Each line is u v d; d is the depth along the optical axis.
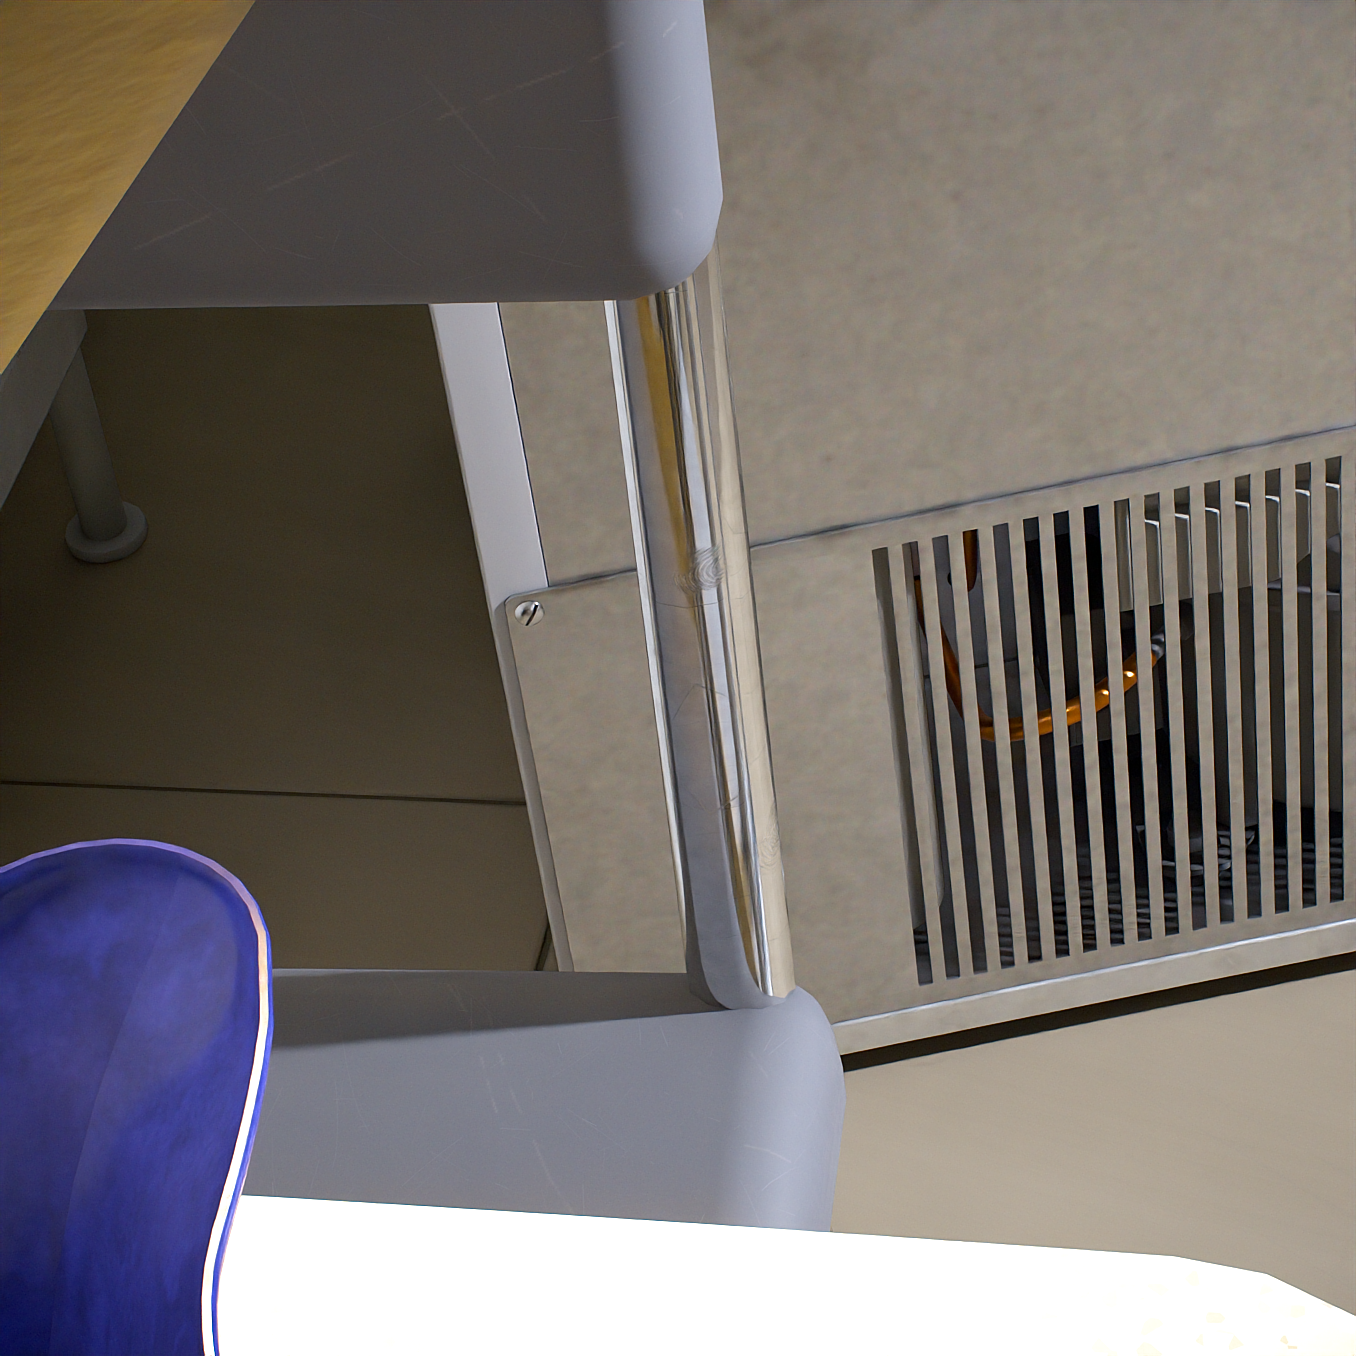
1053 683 1.288
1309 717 1.349
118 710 1.604
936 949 1.359
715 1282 0.366
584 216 0.643
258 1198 0.382
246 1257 0.375
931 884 1.338
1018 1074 1.393
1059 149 1.156
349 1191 0.736
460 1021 0.767
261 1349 0.366
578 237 0.645
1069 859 1.341
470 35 0.627
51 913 0.233
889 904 1.341
